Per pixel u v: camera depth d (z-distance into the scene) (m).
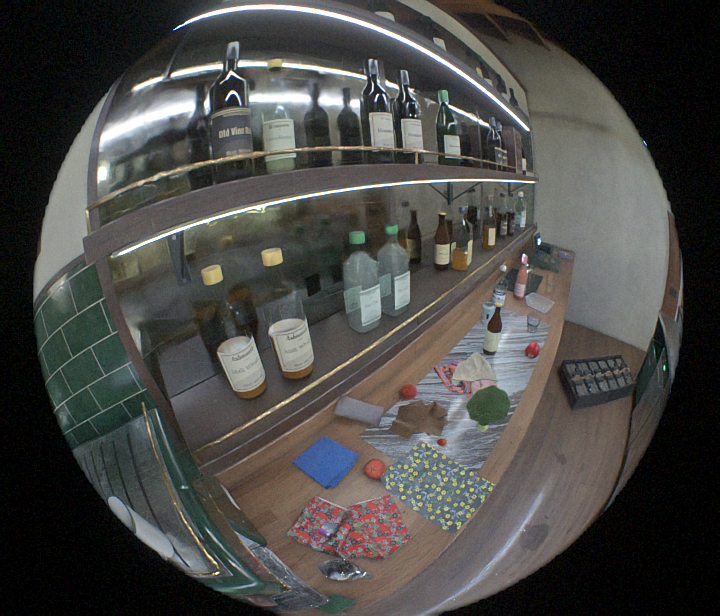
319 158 0.619
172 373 0.489
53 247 0.195
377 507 0.597
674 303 1.072
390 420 0.900
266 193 0.328
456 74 0.709
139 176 0.337
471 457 0.707
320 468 0.725
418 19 0.642
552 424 1.560
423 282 0.955
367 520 0.557
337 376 0.560
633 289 1.854
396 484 0.665
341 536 0.492
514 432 0.754
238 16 0.209
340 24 0.366
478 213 1.383
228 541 0.207
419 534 0.496
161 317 0.451
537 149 2.297
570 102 1.576
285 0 0.198
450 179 0.678
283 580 0.307
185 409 0.464
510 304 1.549
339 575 0.380
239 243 0.545
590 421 1.413
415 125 0.608
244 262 0.566
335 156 0.650
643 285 1.693
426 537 0.482
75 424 0.245
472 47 0.999
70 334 0.271
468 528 1.024
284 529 0.524
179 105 0.332
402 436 0.828
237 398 0.505
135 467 0.256
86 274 0.297
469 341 1.266
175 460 0.310
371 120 0.531
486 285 1.710
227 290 0.553
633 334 1.940
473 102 1.086
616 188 1.659
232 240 0.531
